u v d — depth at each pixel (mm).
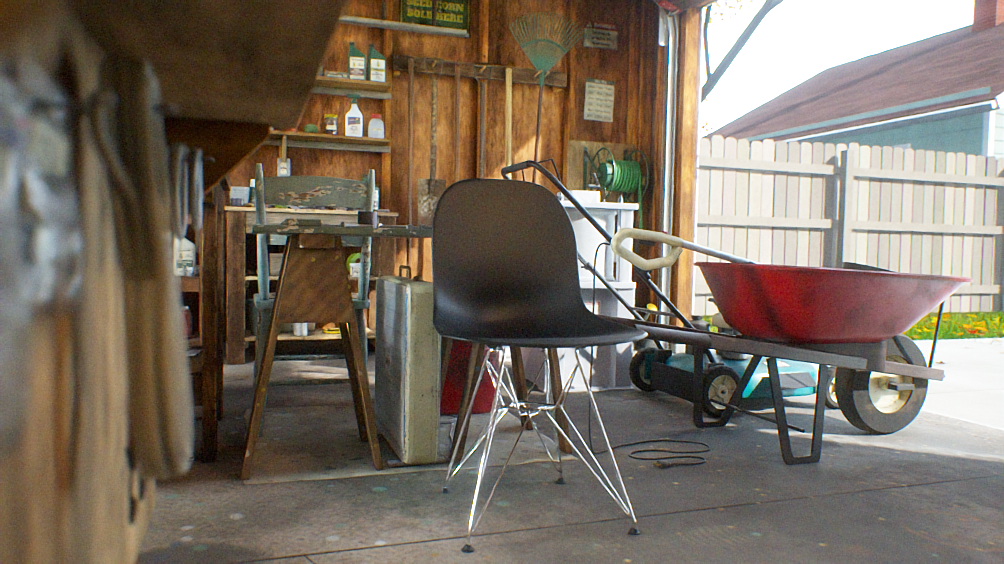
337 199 2398
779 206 7233
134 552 753
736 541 1608
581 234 3294
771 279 2222
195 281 3696
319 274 1974
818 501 1880
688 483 2006
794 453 2330
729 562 1498
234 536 1580
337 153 4452
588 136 4995
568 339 1572
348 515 1716
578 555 1518
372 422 2049
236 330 3810
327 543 1553
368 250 2473
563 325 1922
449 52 4648
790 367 2965
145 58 601
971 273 8139
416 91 4591
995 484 2052
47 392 424
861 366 2390
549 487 1948
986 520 1769
